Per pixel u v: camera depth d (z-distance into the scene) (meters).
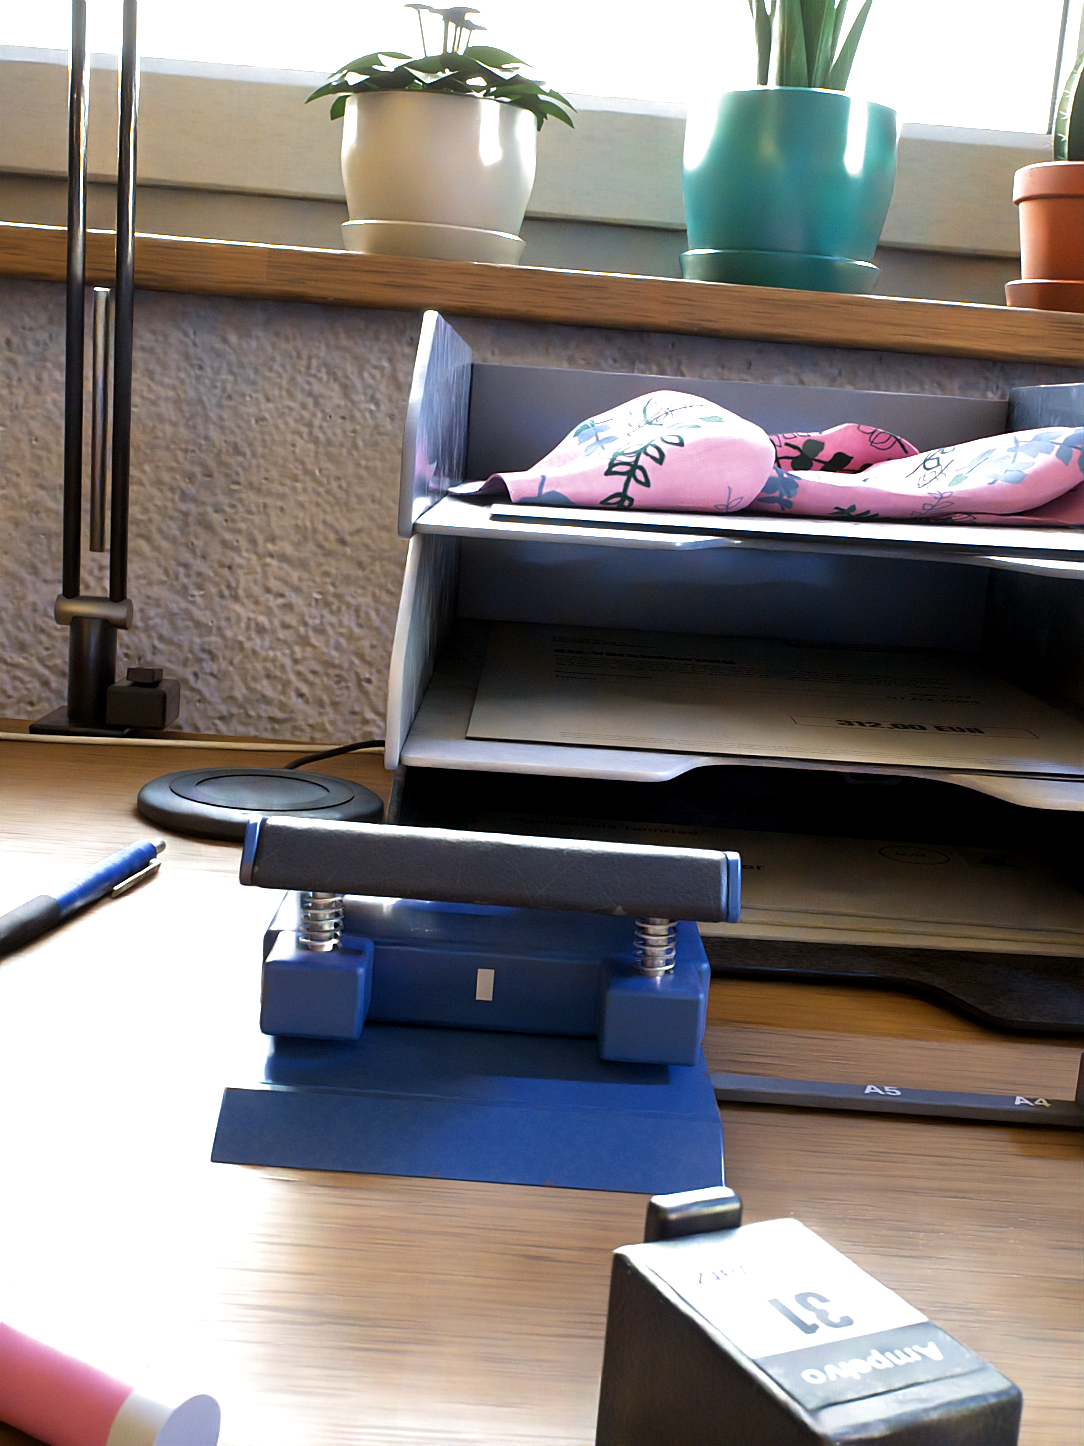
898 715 0.601
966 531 0.569
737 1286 0.251
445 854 0.369
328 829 0.371
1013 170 1.028
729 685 0.646
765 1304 0.246
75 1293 0.317
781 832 0.706
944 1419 0.224
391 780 0.775
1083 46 1.021
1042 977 0.535
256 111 1.020
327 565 0.887
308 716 0.900
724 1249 0.262
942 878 0.629
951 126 1.031
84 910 0.547
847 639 0.818
